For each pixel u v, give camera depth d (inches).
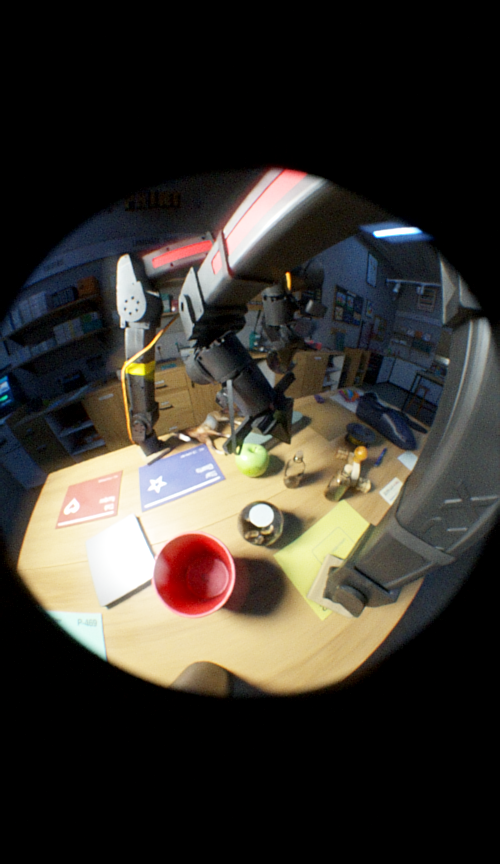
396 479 12.86
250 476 13.88
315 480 14.01
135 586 6.42
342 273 73.05
